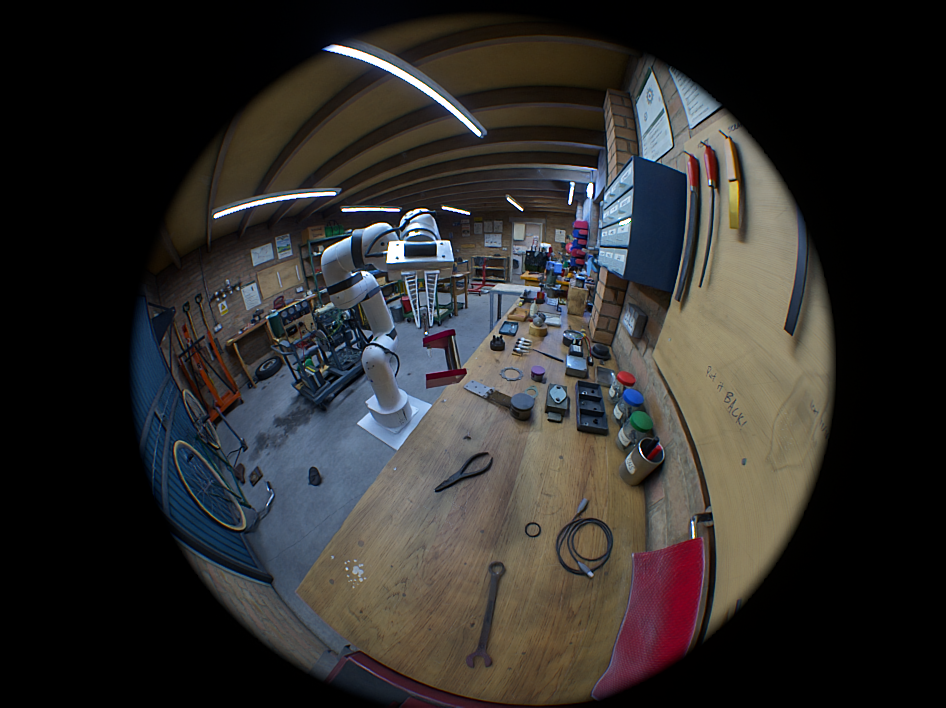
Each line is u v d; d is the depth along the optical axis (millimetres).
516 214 5301
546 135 919
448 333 261
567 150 1225
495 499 386
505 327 1114
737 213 79
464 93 511
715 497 123
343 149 877
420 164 1692
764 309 85
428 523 336
